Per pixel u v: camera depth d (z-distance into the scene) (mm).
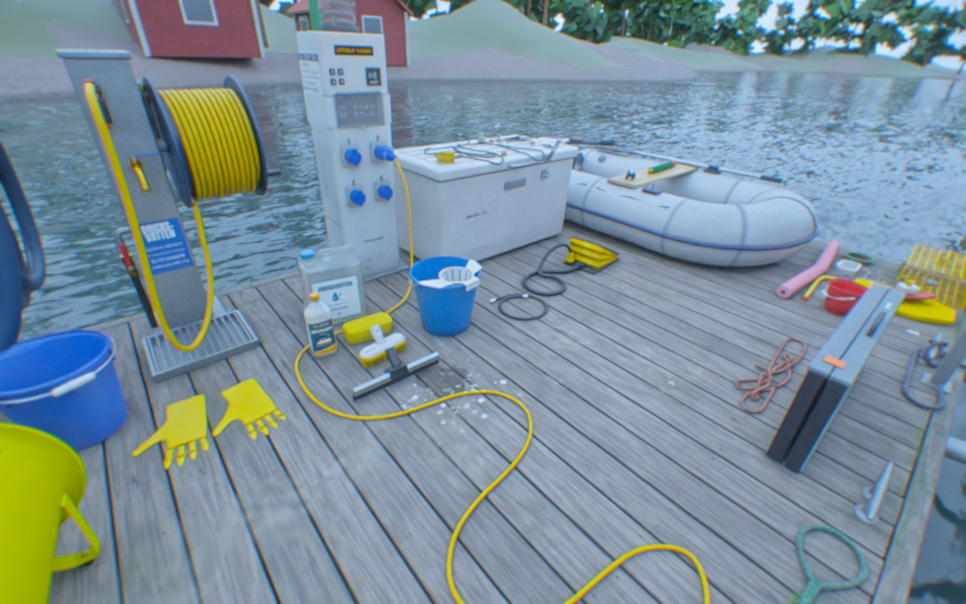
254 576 950
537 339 1767
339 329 1792
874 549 1040
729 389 1531
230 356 1611
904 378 1613
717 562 1004
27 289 1321
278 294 2030
